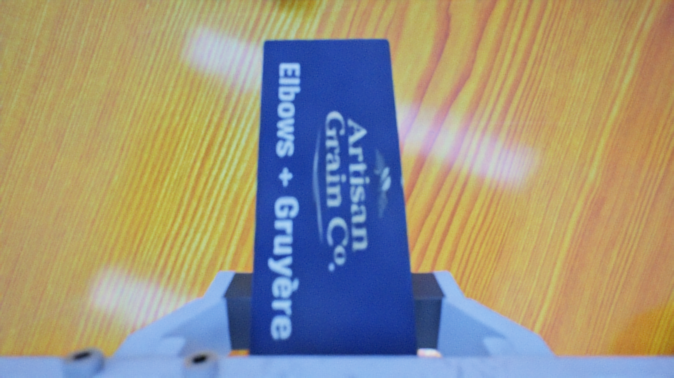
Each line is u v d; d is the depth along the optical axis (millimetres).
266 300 93
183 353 79
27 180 393
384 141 109
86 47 394
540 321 412
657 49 414
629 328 416
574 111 412
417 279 108
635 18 413
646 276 416
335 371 62
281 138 108
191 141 398
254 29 399
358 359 66
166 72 397
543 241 412
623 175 414
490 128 409
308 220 100
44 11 392
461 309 93
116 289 397
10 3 391
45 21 392
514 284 411
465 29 407
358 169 106
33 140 393
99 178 395
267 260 96
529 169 410
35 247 394
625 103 413
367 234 100
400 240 99
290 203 102
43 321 395
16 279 394
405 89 405
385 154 108
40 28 392
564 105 411
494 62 408
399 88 405
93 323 396
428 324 102
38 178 393
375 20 404
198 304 95
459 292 101
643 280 416
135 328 398
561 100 411
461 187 408
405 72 405
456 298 99
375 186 104
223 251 400
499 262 410
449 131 407
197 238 399
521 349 78
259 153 107
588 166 413
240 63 399
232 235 400
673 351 417
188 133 398
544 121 411
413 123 406
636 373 62
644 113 414
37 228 394
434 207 407
